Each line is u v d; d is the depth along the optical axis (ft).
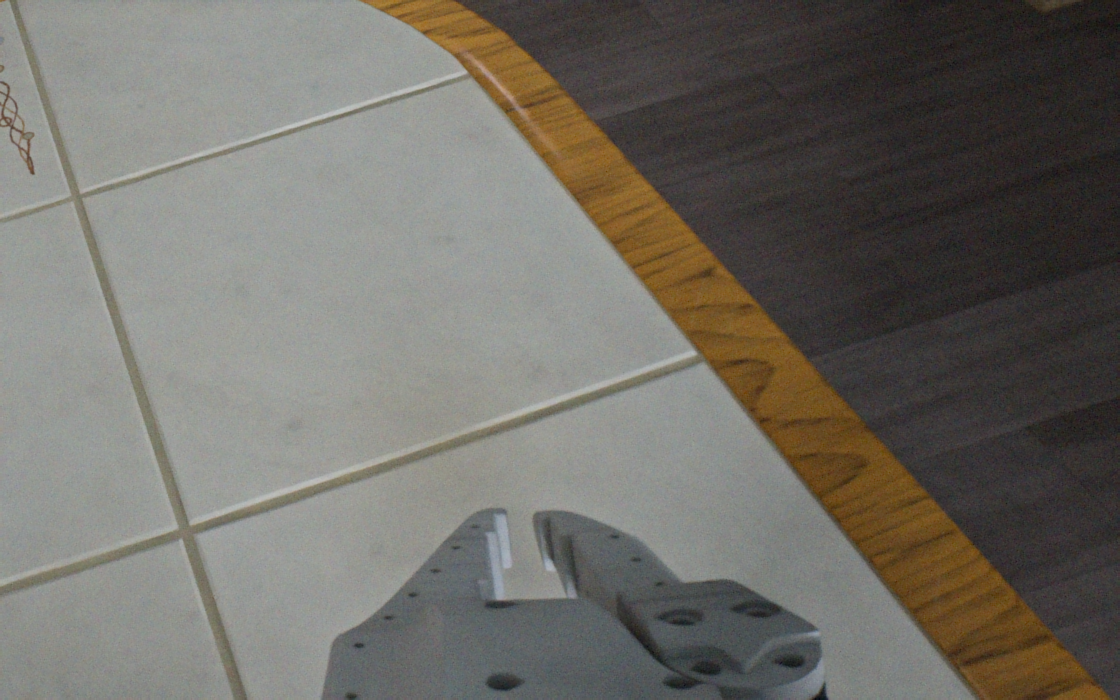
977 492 3.651
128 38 2.243
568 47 5.680
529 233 1.688
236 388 1.585
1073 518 3.525
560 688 0.457
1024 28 5.162
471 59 2.002
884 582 1.226
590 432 1.428
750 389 1.426
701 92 5.267
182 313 1.704
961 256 4.330
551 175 1.766
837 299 4.303
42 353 1.698
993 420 3.820
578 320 1.557
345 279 1.692
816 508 1.297
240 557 1.397
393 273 1.683
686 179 4.900
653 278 1.583
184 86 2.100
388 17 2.136
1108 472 3.607
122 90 2.126
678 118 5.174
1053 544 3.480
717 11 5.668
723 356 1.469
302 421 1.525
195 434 1.543
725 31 5.544
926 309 4.191
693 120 5.146
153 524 1.454
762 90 5.200
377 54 2.062
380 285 1.671
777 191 4.748
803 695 0.443
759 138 4.987
